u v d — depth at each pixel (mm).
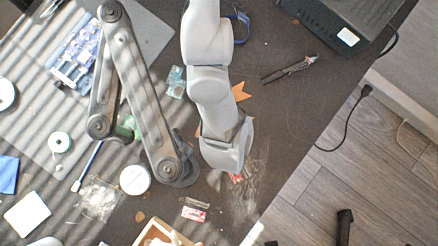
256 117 931
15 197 900
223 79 649
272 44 947
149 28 939
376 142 1684
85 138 913
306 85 941
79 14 937
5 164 899
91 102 670
